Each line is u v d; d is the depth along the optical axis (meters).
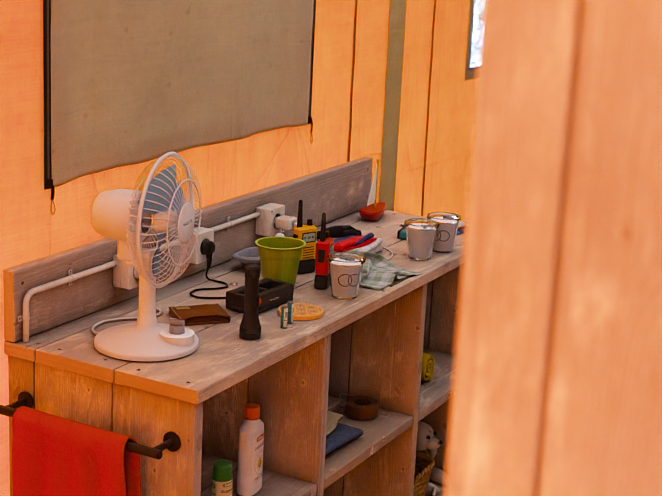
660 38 0.677
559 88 0.707
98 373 2.638
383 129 4.285
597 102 0.699
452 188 4.870
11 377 2.768
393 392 3.516
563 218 0.731
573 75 0.707
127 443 2.557
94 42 2.949
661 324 0.706
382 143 4.296
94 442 2.578
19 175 2.820
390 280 3.283
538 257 0.732
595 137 0.703
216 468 2.823
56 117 2.878
